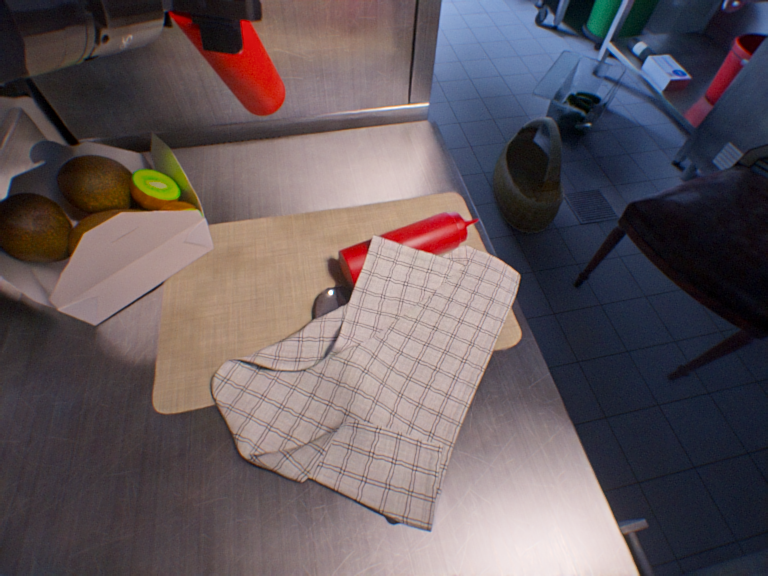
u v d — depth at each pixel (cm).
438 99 229.2
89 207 46.6
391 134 72.8
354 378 44.5
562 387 138.5
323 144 70.7
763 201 116.9
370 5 59.0
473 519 40.1
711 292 109.5
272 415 44.7
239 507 40.1
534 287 160.8
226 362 46.0
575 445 44.3
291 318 51.5
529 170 194.6
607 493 120.8
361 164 68.2
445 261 53.1
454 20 281.9
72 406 44.9
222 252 56.9
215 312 51.6
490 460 43.2
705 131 176.9
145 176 49.4
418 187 65.6
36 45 18.1
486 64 251.4
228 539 38.6
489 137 211.9
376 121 75.7
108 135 66.7
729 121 166.1
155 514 39.5
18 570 36.7
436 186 65.9
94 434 43.4
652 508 119.0
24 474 41.1
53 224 44.9
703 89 207.4
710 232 110.5
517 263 167.1
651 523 116.8
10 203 42.9
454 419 45.3
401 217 61.5
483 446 43.9
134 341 49.4
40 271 49.1
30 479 40.8
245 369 47.3
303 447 41.3
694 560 112.2
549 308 155.7
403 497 40.1
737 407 136.5
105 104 62.5
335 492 41.1
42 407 44.7
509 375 48.5
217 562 37.6
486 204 185.1
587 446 128.1
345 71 66.4
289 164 67.7
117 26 22.1
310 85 67.1
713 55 227.0
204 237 53.9
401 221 61.1
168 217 46.1
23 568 36.8
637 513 118.1
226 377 46.1
